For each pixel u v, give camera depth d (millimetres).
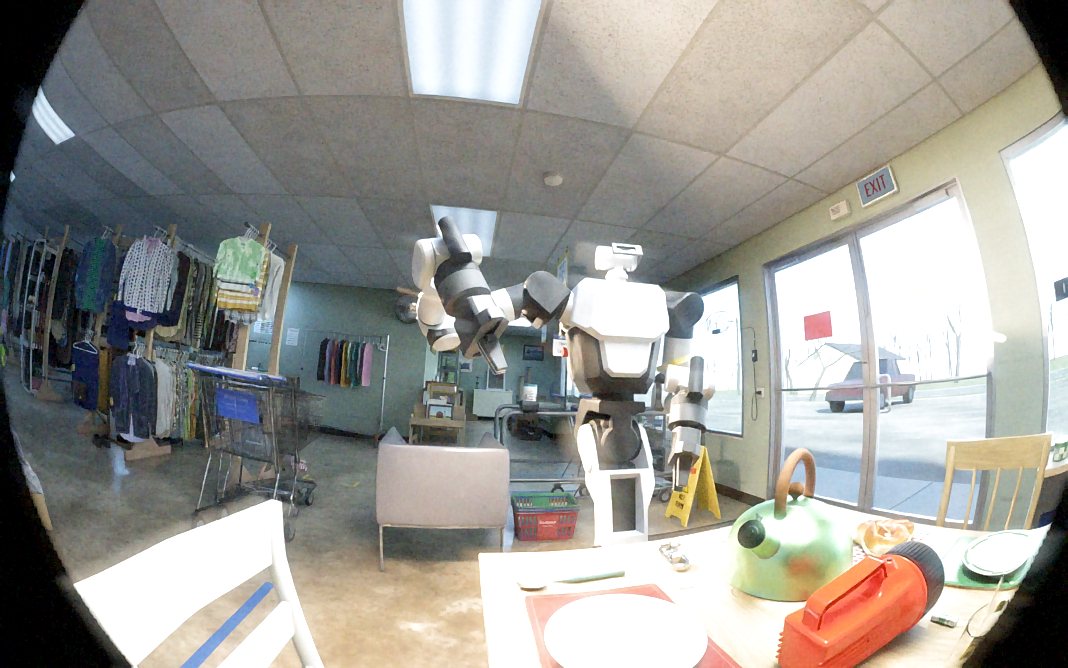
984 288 1051
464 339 606
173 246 2314
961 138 1098
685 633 324
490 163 2276
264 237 2434
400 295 5784
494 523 1754
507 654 317
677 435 719
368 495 2698
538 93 1647
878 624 187
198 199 2482
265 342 5020
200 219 2899
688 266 4064
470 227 3308
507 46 1361
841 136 1601
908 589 195
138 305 1940
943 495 532
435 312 787
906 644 161
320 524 1929
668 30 1209
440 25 1233
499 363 576
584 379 931
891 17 785
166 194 2289
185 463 2152
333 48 1270
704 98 1567
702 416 740
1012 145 741
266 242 2456
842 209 2059
